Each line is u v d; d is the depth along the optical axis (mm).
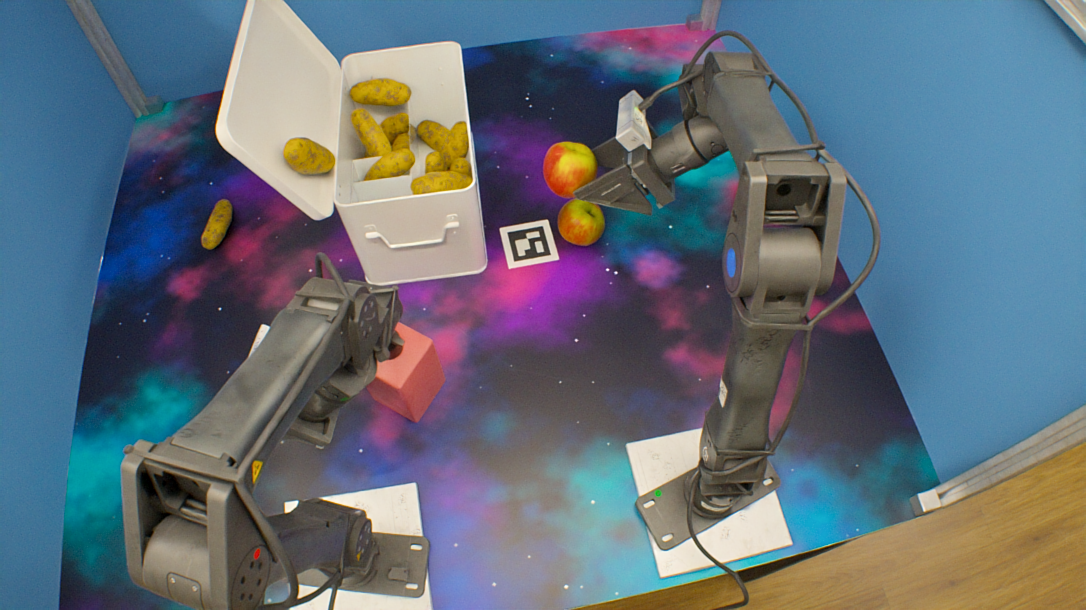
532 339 934
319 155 811
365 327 579
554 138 1141
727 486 736
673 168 771
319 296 548
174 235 1035
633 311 958
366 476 829
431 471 833
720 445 667
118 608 725
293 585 394
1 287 733
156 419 864
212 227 991
